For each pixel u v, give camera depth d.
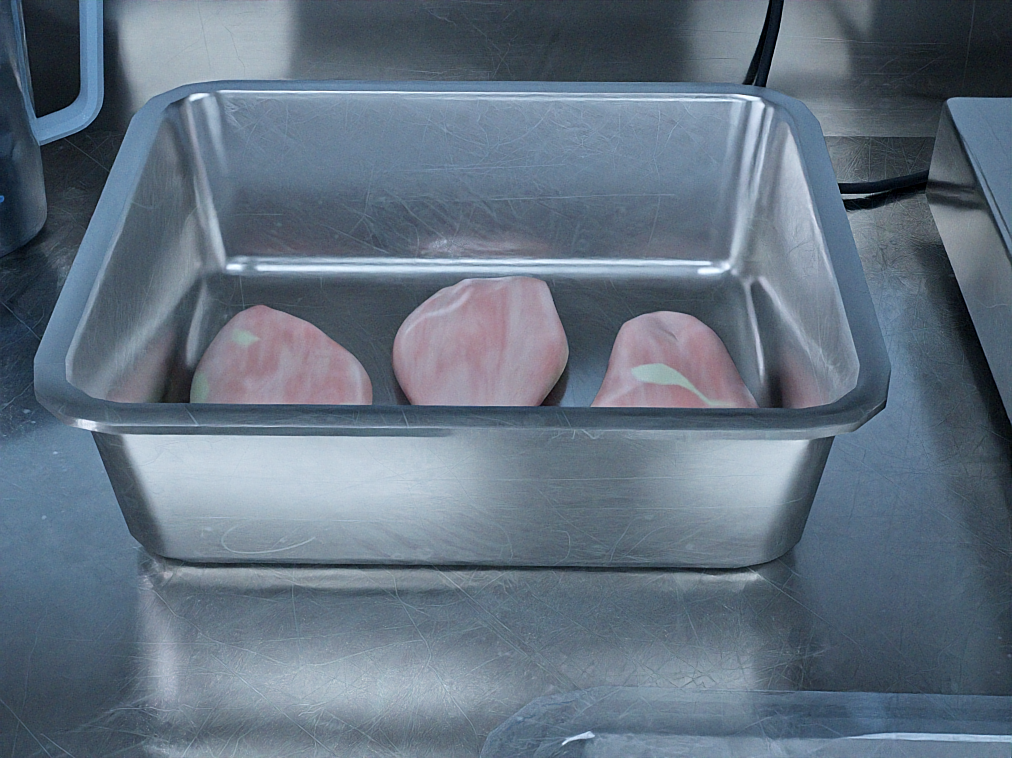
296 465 0.593
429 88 0.757
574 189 0.780
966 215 0.759
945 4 0.867
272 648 0.608
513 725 0.578
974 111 0.790
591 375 0.741
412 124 0.761
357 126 0.762
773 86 0.901
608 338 0.764
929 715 0.582
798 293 0.685
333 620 0.619
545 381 0.717
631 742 0.572
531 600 0.628
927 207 0.859
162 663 0.602
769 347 0.736
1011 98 0.801
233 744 0.571
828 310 0.630
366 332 0.768
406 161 0.773
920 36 0.880
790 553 0.649
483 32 0.882
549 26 0.879
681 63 0.892
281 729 0.577
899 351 0.757
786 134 0.734
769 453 0.585
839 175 0.885
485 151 0.769
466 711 0.583
